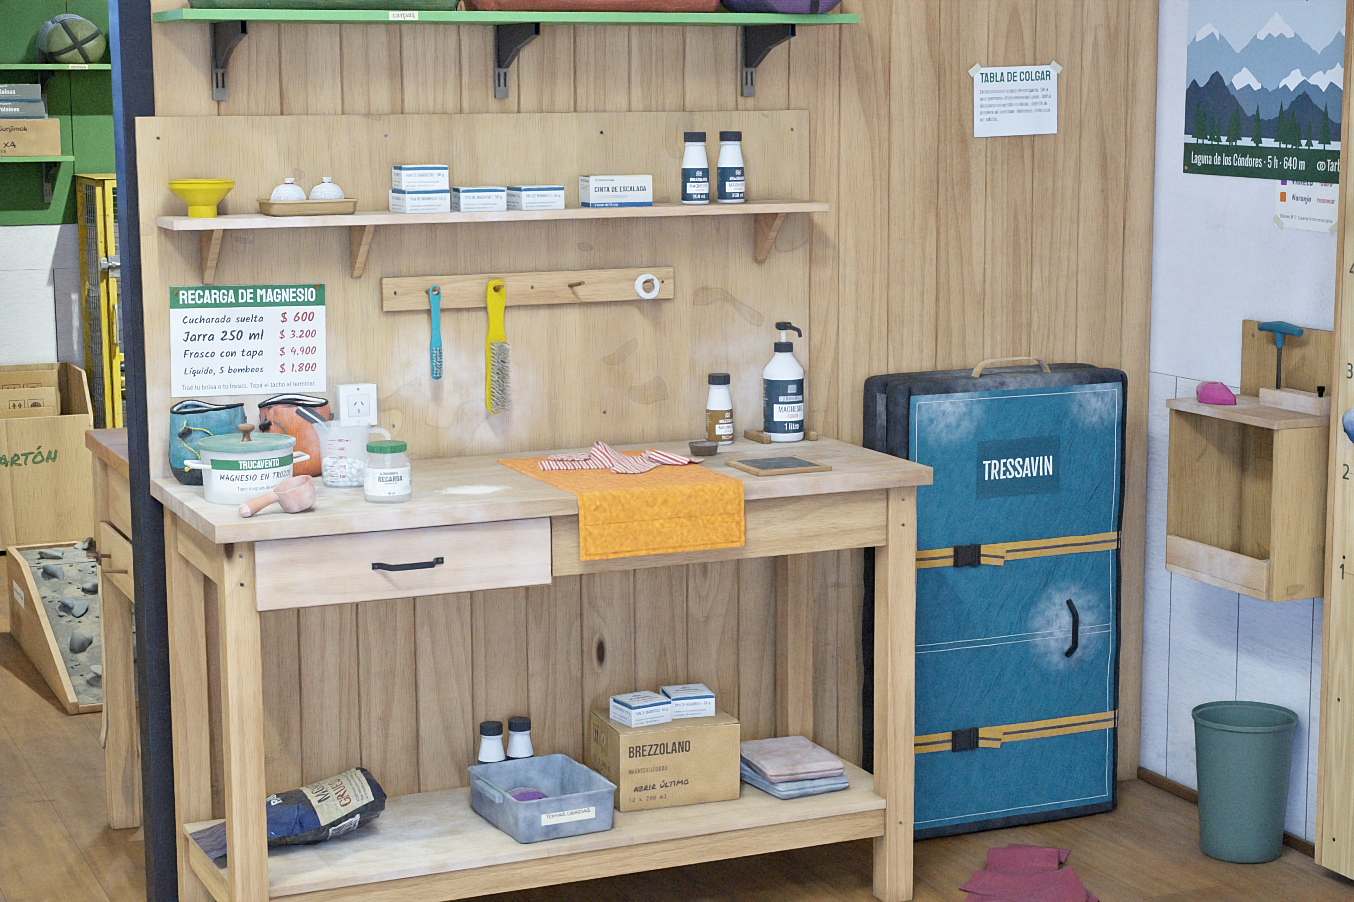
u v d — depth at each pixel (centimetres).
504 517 426.0
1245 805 494.6
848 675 523.1
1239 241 511.0
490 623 487.0
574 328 483.9
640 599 500.0
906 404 495.8
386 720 480.8
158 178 445.8
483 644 487.0
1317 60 483.2
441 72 466.5
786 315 503.0
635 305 488.7
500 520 425.9
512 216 459.3
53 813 536.8
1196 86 520.7
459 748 488.1
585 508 431.0
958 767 513.1
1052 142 525.2
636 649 501.4
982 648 511.1
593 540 432.3
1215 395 495.5
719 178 484.1
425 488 439.9
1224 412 486.1
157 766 462.9
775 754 479.5
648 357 491.5
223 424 443.0
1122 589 549.6
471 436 478.1
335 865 433.3
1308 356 490.4
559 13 446.3
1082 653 522.1
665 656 504.3
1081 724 524.3
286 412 448.5
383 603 477.0
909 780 471.9
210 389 455.1
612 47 480.2
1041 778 522.3
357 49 459.1
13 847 513.2
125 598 518.1
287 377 460.9
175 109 446.7
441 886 435.3
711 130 490.1
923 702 507.6
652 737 463.1
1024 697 517.7
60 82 858.3
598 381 487.7
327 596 416.4
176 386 452.4
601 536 432.8
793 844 464.3
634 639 501.1
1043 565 514.8
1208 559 494.5
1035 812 522.6
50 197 861.2
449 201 456.9
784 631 508.3
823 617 518.5
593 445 467.0
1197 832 518.5
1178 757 544.6
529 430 483.0
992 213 521.5
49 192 861.9
